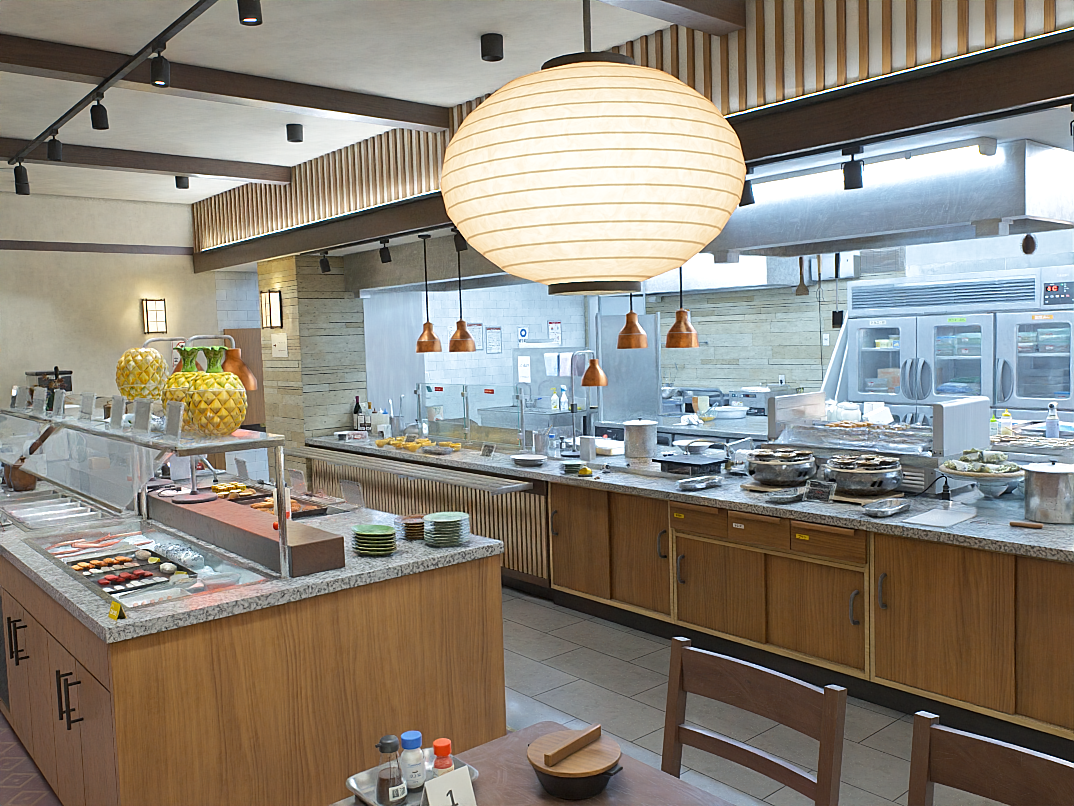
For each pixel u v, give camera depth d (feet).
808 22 11.390
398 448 21.473
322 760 9.006
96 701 8.171
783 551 13.154
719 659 6.699
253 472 29.531
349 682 9.173
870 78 10.816
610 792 5.476
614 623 16.020
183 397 9.414
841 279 29.477
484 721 10.311
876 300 25.685
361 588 9.226
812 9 11.335
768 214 14.854
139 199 26.749
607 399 26.277
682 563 14.651
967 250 26.321
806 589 12.975
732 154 3.607
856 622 12.325
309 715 8.898
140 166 20.211
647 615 15.326
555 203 3.422
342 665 9.115
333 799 9.099
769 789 10.089
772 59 11.827
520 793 5.499
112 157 19.829
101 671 7.960
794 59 11.579
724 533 13.859
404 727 9.617
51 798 10.414
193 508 11.299
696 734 6.828
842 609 12.552
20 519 12.828
